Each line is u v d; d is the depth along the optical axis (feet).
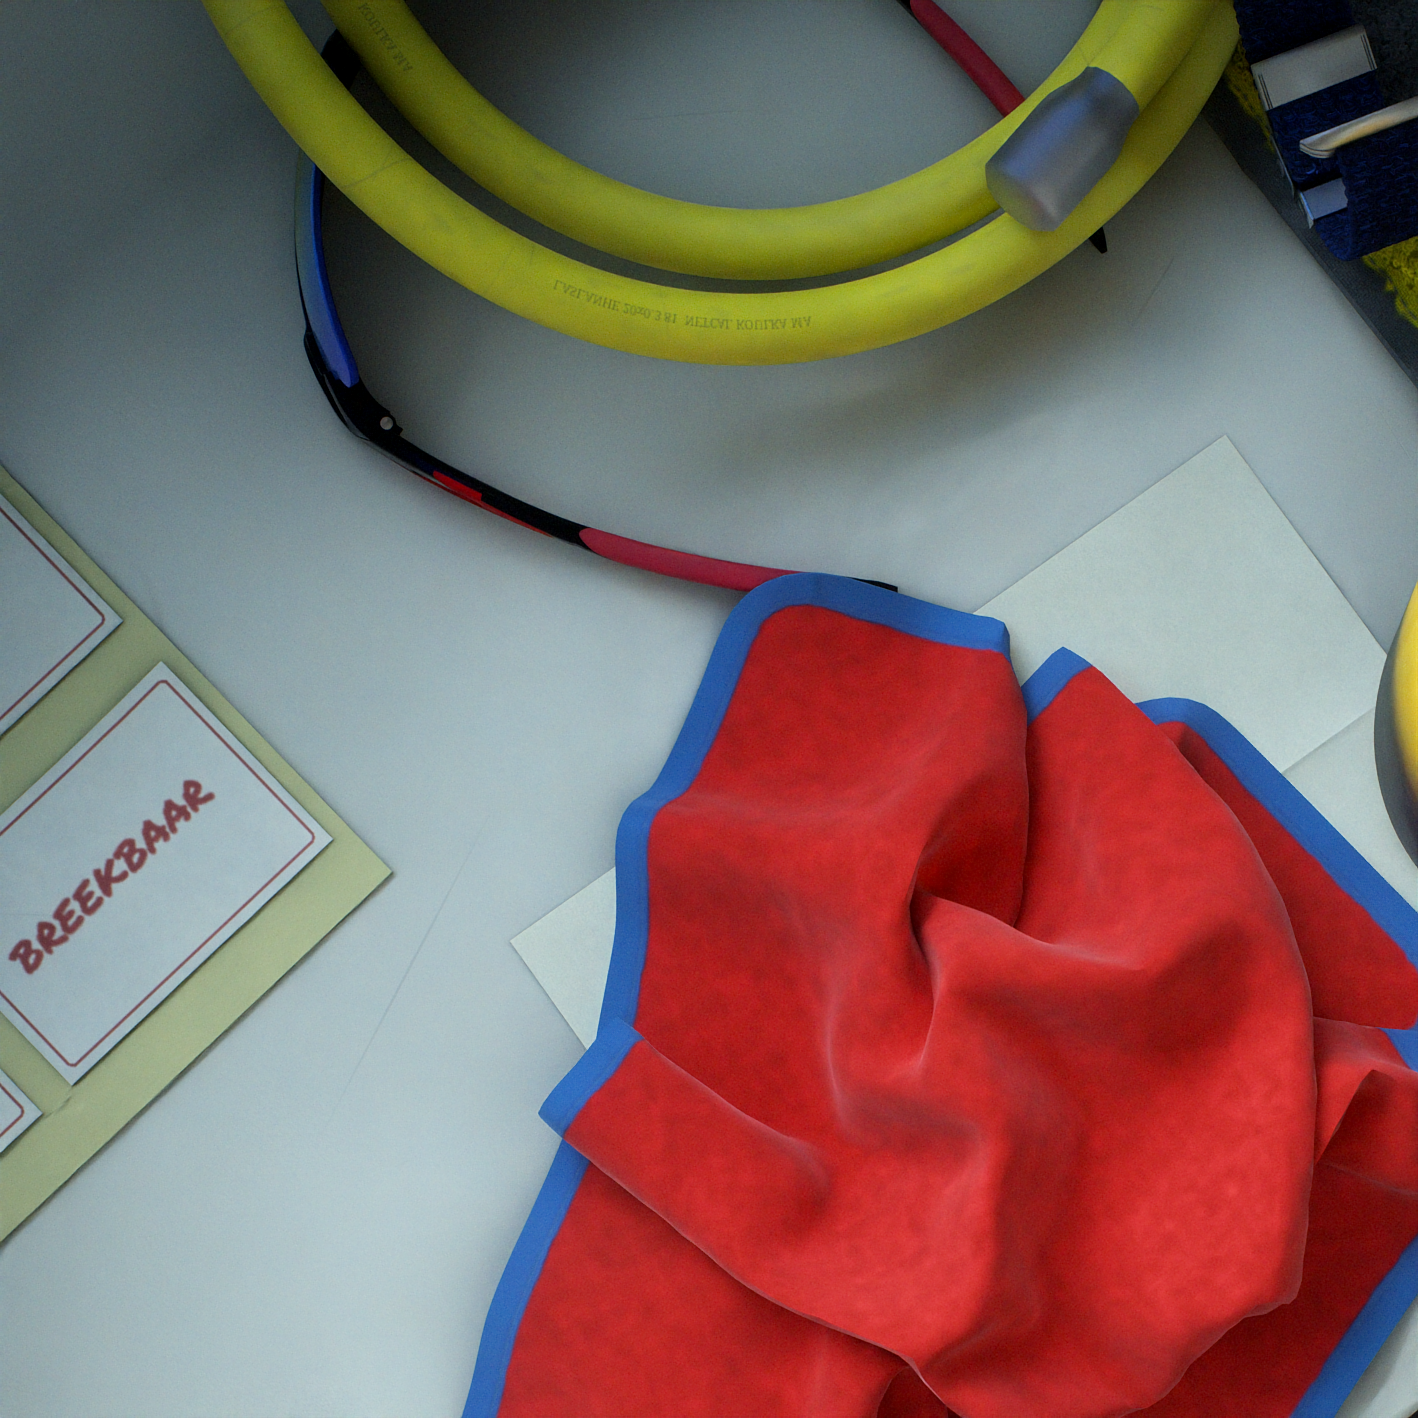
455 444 2.526
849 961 2.424
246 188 2.541
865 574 2.516
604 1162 2.429
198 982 2.494
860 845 2.412
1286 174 2.509
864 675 2.504
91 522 2.523
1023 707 2.480
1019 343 2.528
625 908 2.487
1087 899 2.450
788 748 2.500
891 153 2.539
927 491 2.520
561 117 2.543
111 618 2.512
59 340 2.534
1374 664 2.506
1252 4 2.481
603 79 2.545
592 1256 2.447
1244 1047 2.403
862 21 2.546
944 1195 2.394
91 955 2.493
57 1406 2.476
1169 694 2.505
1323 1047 2.428
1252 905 2.392
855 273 2.533
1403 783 2.313
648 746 2.508
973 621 2.502
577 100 2.544
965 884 2.463
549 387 2.528
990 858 2.465
